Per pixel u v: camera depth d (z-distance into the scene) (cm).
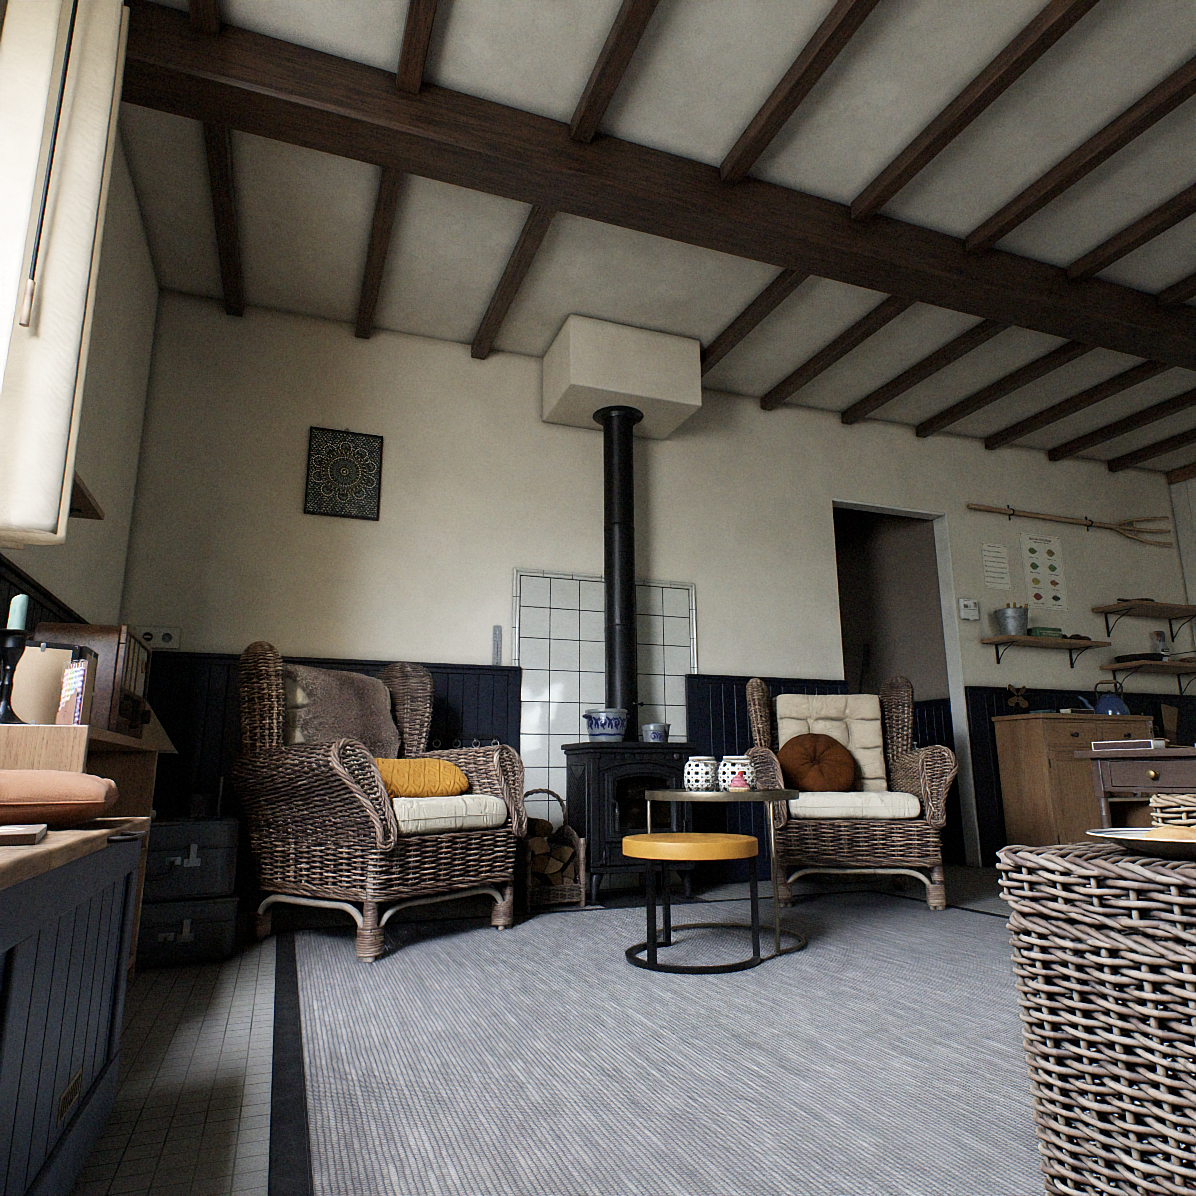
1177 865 75.9
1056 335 367.7
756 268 350.6
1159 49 245.2
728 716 420.5
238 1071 148.9
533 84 256.5
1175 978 73.4
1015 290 335.6
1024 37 237.2
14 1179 84.4
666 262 346.2
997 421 505.1
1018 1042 160.8
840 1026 171.6
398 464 386.2
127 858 129.6
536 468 411.7
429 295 369.1
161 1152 117.0
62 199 163.6
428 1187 105.6
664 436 436.2
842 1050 156.8
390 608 371.3
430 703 328.7
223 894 241.7
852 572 588.7
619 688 375.3
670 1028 170.9
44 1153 95.7
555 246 335.3
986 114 269.1
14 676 160.8
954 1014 179.6
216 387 363.1
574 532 412.2
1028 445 542.5
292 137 251.2
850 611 587.7
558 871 334.8
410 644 371.3
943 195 306.8
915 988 201.4
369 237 329.1
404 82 247.1
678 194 281.5
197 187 300.6
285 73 237.5
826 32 233.0
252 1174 110.4
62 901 91.4
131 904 136.5
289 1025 174.1
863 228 310.8
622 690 375.1
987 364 434.3
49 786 108.7
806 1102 132.1
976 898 347.7
